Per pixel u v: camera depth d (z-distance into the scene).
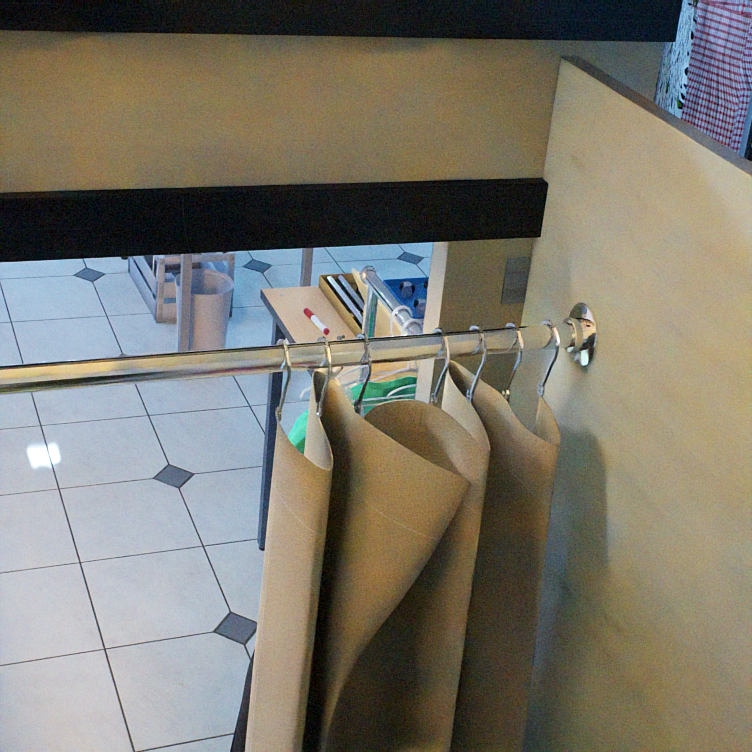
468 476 1.050
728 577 0.943
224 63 1.008
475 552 1.063
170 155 1.021
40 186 0.993
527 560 1.119
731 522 0.936
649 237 1.009
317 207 1.073
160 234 1.031
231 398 5.050
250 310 5.732
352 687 1.248
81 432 4.713
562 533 1.162
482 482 1.037
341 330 3.745
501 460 1.118
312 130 1.058
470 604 1.185
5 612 3.820
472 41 1.080
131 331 5.431
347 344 1.019
